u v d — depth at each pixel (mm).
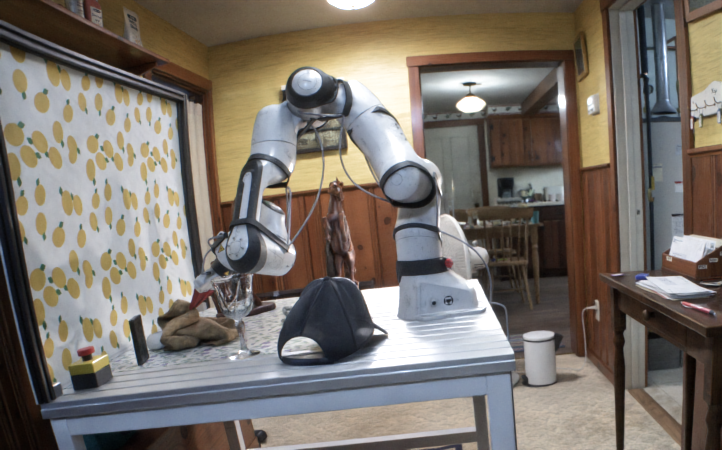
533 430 2606
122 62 1764
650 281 1550
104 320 1195
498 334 1191
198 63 2659
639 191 2751
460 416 2819
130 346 1321
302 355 1123
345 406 1028
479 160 7012
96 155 1141
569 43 3119
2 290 1225
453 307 1397
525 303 5502
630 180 2718
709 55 1629
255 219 1148
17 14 1194
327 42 2902
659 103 3043
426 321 1353
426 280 1364
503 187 6883
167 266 1570
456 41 3021
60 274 1009
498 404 1074
